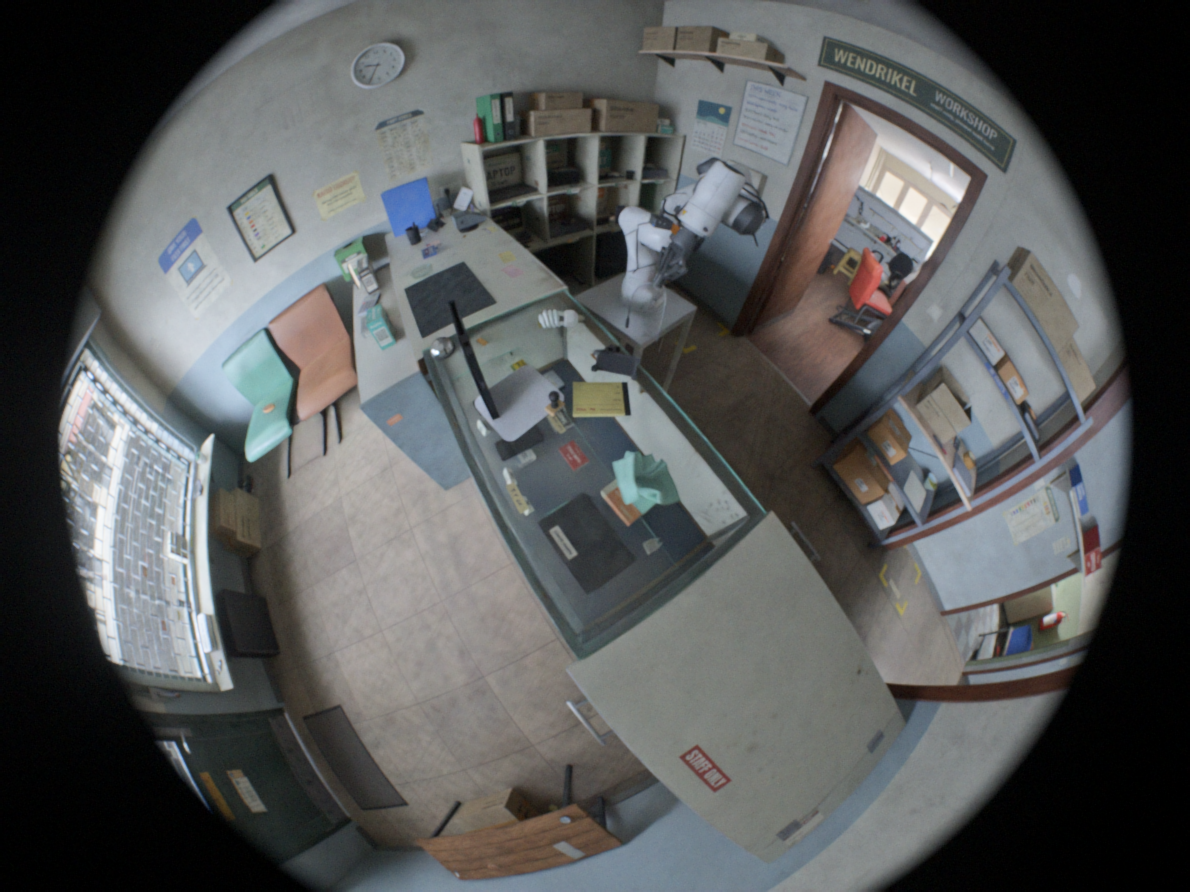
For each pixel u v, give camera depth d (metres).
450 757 0.896
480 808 0.663
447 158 1.276
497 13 0.509
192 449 0.930
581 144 1.478
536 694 1.151
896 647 1.118
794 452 1.855
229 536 1.035
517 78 1.001
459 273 1.128
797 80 0.663
